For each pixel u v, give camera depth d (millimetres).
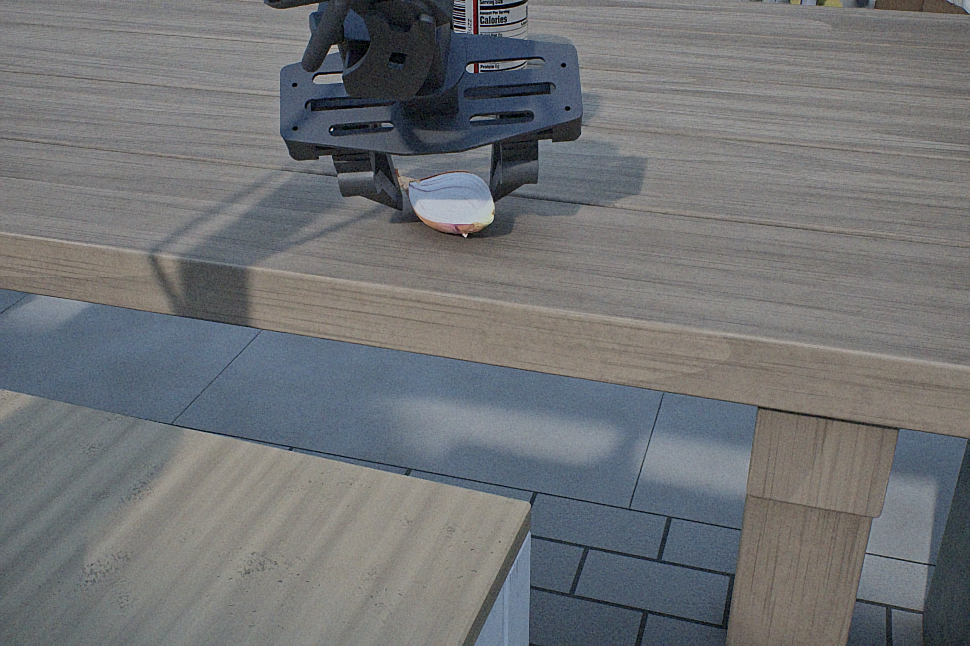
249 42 994
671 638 1381
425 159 735
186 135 779
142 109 830
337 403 1852
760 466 580
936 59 933
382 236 628
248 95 858
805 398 533
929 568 1489
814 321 539
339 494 505
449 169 718
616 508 1605
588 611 1423
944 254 603
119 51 971
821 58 938
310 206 667
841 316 543
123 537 480
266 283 597
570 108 541
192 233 634
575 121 541
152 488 510
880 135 770
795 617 659
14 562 466
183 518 491
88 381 1918
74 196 683
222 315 617
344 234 631
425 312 575
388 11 437
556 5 1110
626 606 1430
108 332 2068
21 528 486
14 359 1984
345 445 1746
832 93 853
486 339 572
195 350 2008
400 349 592
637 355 549
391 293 576
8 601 446
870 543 1534
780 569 645
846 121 796
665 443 1745
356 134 557
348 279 582
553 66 549
